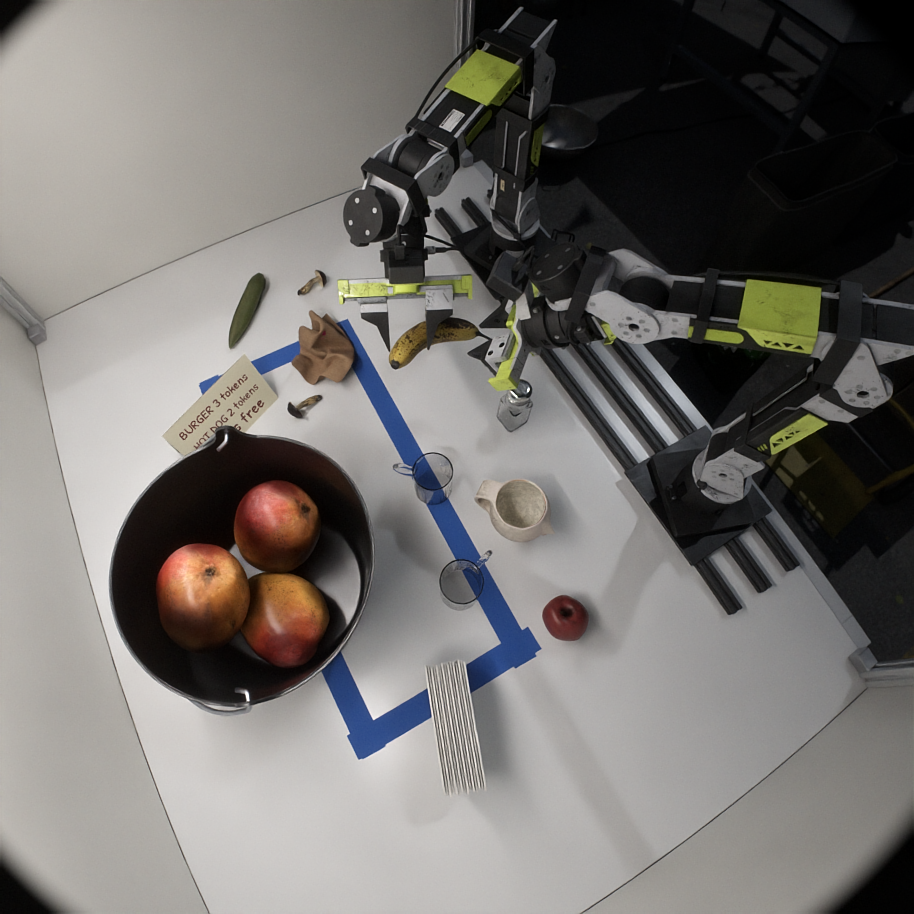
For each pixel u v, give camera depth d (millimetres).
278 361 1007
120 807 608
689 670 786
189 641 631
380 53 954
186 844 680
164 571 638
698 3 3257
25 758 498
